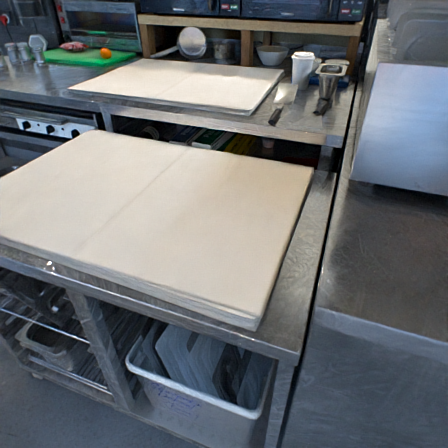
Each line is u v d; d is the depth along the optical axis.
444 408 0.531
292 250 0.759
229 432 0.967
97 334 0.821
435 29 0.626
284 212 0.847
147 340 0.940
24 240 0.755
